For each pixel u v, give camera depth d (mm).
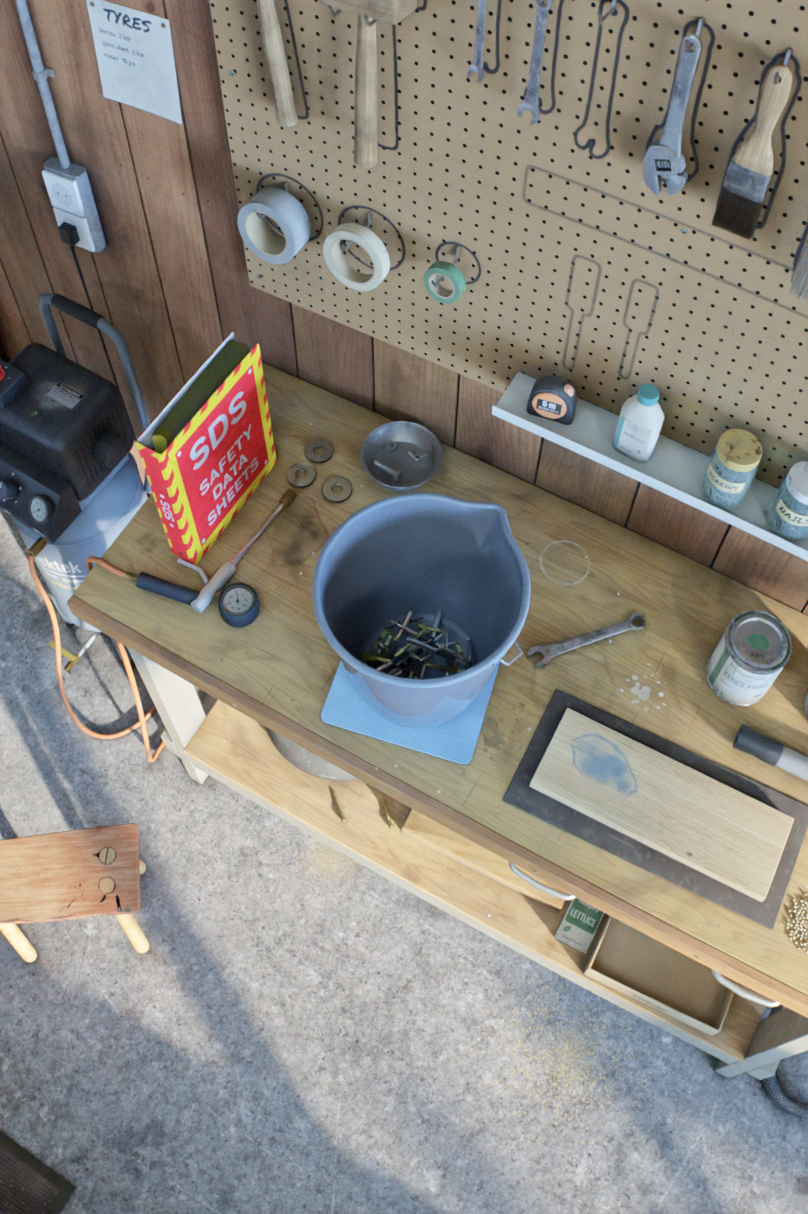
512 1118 2172
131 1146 2139
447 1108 2185
